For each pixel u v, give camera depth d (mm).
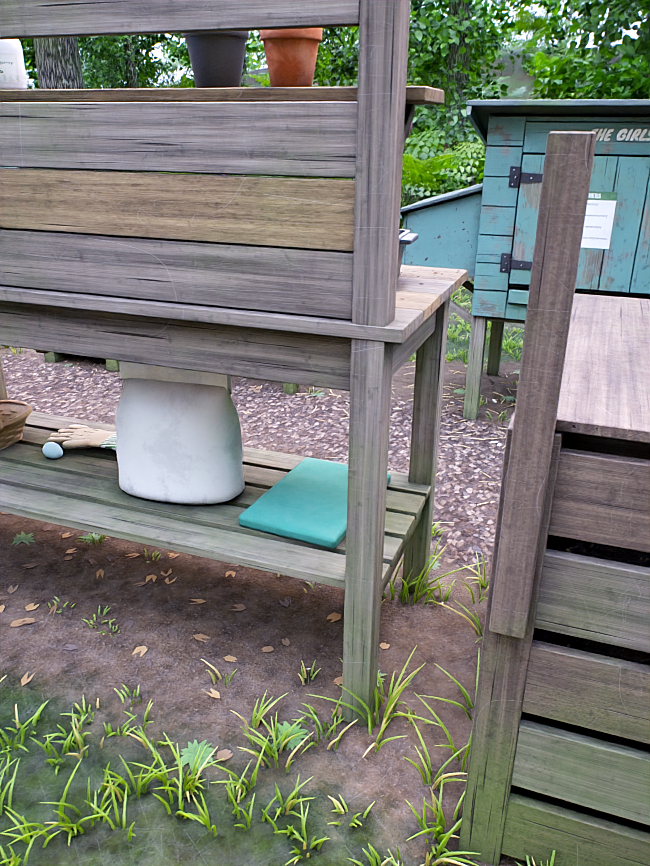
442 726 1417
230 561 1532
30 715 1547
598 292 2794
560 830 1168
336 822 1306
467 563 2108
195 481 1681
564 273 830
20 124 1320
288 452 2818
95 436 2016
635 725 1051
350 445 1300
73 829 1297
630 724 1053
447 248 3017
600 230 2684
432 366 1719
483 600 1943
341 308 1229
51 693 1608
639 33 10064
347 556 1388
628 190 2606
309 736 1477
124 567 2069
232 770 1422
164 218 1285
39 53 9186
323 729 1520
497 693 1112
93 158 1293
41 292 1421
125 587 1980
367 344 1219
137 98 1272
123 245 1334
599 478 942
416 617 1872
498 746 1147
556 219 813
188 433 1640
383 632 1815
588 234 2703
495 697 1116
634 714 1045
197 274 1302
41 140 1317
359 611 1425
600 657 1043
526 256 2808
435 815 1325
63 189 1337
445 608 1909
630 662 1034
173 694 1609
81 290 1403
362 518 1346
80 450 2011
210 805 1347
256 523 1609
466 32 10416
